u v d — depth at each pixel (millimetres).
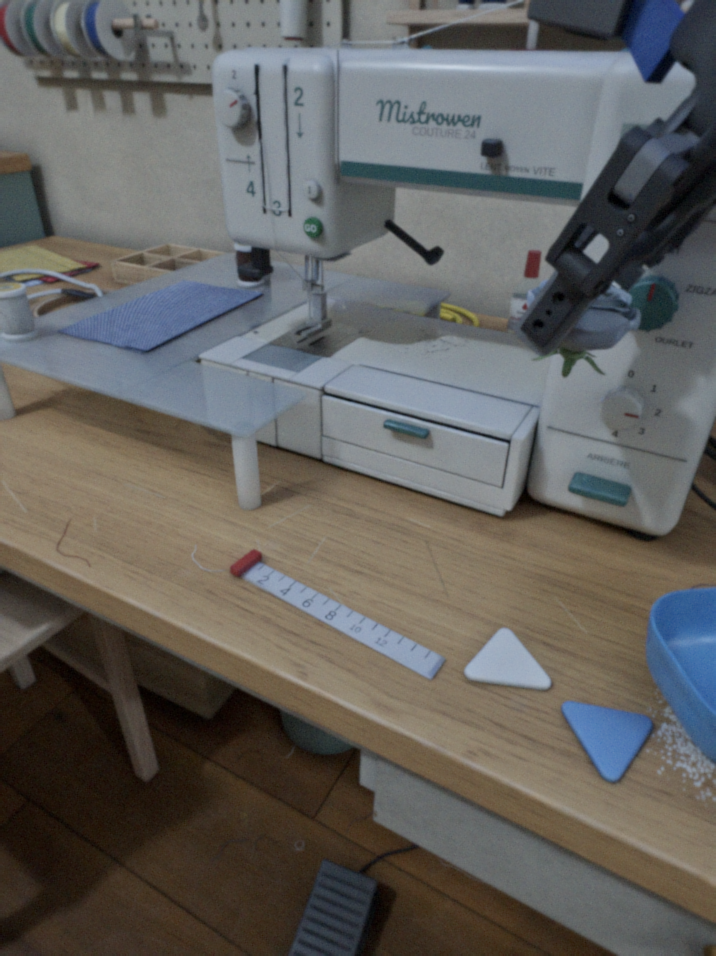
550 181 405
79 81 1058
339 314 654
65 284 970
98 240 1209
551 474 475
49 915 933
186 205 1072
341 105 446
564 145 392
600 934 368
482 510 491
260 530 475
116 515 487
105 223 1179
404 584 428
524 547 463
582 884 354
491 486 476
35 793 1086
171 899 955
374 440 508
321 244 499
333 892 905
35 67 1065
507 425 460
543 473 478
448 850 404
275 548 457
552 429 458
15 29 957
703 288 370
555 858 354
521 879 380
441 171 434
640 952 357
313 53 442
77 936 912
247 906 948
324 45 824
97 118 1076
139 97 1016
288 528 477
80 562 441
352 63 432
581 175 395
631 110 347
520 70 386
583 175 395
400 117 431
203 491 516
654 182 228
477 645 385
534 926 932
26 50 979
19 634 790
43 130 1146
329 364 547
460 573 438
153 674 1223
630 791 309
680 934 333
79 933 915
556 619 404
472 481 482
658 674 338
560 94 381
